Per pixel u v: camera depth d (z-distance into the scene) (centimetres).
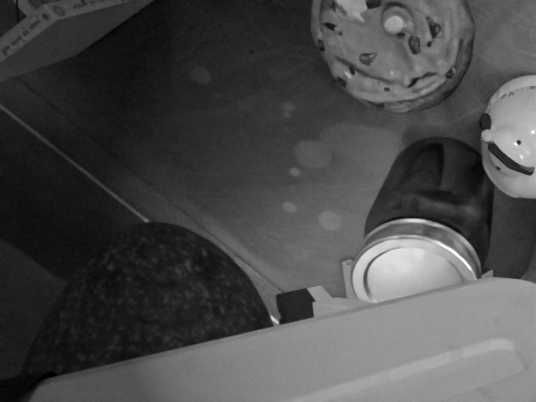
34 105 37.2
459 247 28.4
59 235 41.5
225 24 34.6
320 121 38.3
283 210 43.0
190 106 38.0
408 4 31.7
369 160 40.0
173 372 10.6
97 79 37.1
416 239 27.5
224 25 34.6
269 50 35.5
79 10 26.9
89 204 39.7
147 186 41.8
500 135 30.5
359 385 10.3
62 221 40.7
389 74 34.0
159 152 40.3
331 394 10.1
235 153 40.1
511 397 9.6
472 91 36.6
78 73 36.9
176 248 15.8
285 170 40.8
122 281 14.5
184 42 35.4
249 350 11.5
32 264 43.1
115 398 9.7
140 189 41.1
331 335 12.1
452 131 38.4
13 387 9.9
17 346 39.7
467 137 38.6
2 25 35.1
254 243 45.1
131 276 14.6
